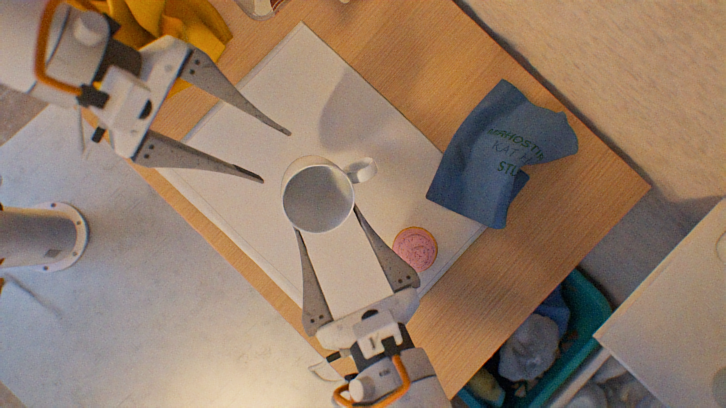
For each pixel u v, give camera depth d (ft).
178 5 2.317
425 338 2.221
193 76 1.402
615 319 1.919
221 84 1.459
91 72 1.194
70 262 2.838
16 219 2.396
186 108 2.291
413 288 1.628
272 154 2.271
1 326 2.843
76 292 2.858
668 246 2.731
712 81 1.603
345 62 2.308
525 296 2.237
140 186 2.905
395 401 1.403
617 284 3.908
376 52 2.315
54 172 2.908
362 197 2.259
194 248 2.880
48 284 2.861
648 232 2.781
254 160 2.269
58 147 2.919
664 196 2.357
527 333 4.043
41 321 2.846
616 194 2.273
